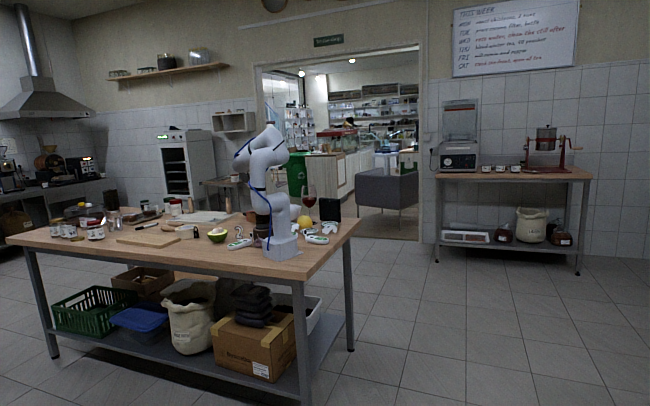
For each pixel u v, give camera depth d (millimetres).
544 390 1827
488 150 3604
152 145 5289
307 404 1579
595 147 3265
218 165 4913
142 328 1966
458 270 3298
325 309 2745
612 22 3030
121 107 5356
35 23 4931
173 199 2436
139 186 5578
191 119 4915
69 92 5380
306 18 4006
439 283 3064
